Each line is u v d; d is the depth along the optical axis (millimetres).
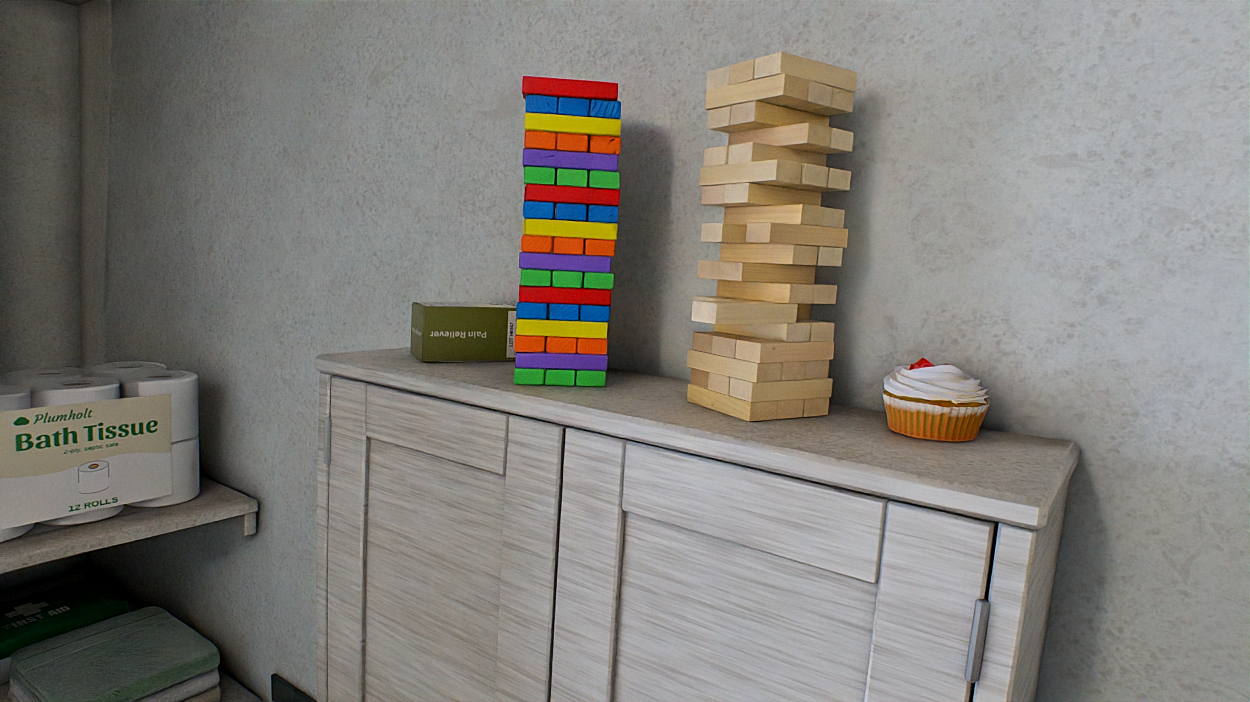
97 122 1438
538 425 567
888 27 568
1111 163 489
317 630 759
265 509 1134
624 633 537
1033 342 523
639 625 529
